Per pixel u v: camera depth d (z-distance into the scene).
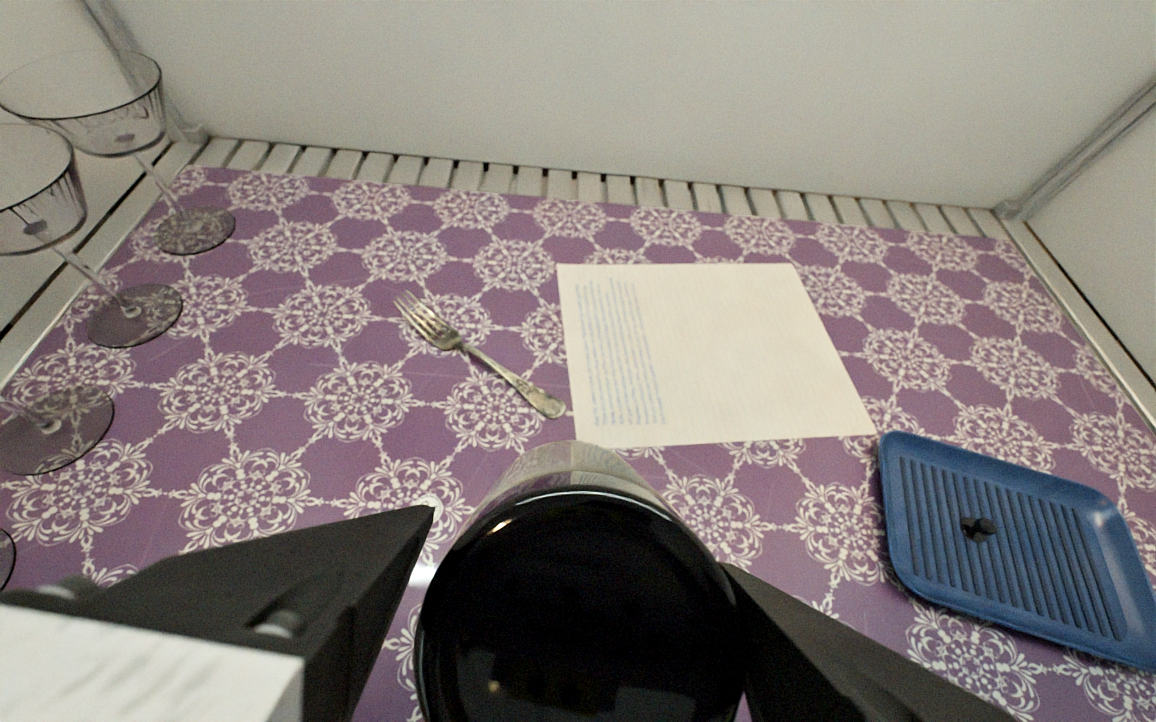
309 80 0.510
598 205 0.556
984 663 0.317
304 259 0.469
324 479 0.349
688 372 0.430
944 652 0.319
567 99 0.518
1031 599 0.340
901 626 0.326
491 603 0.095
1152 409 0.456
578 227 0.531
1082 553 0.363
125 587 0.061
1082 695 0.311
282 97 0.527
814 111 0.521
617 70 0.491
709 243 0.534
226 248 0.468
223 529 0.324
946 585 0.341
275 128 0.559
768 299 0.491
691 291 0.488
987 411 0.435
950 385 0.448
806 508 0.368
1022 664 0.319
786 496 0.372
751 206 0.596
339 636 0.066
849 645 0.087
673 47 0.471
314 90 0.519
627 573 0.096
